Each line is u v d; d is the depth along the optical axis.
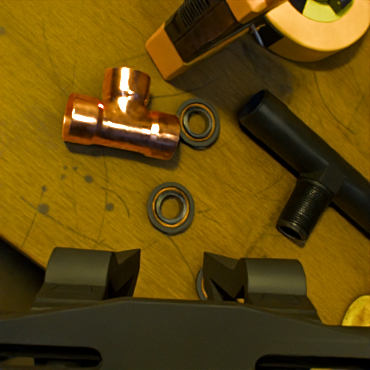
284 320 0.125
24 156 0.318
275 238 0.387
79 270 0.162
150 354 0.125
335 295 0.405
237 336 0.125
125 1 0.354
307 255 0.397
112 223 0.337
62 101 0.331
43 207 0.320
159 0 0.364
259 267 0.167
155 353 0.125
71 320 0.123
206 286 0.230
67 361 0.143
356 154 0.425
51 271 0.162
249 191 0.381
